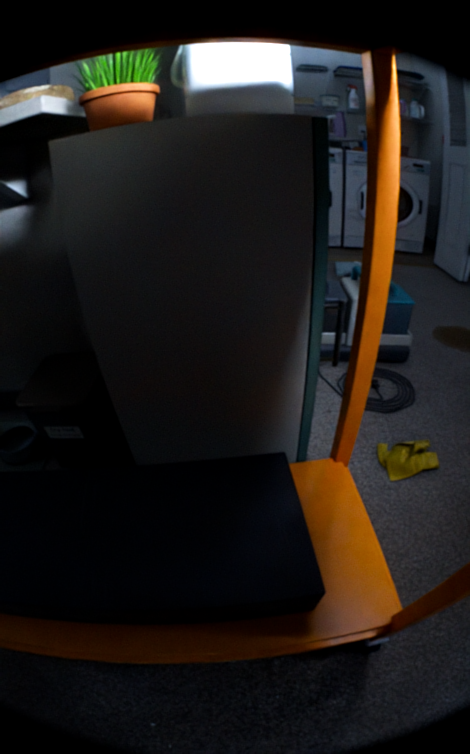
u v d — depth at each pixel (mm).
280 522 448
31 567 388
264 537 431
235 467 527
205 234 463
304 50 1746
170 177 405
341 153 1964
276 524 446
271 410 682
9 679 432
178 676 492
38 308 887
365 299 434
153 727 388
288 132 353
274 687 468
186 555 413
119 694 447
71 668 485
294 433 722
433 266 2212
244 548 420
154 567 399
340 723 382
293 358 600
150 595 367
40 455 965
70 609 350
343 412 578
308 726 385
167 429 731
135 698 443
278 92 333
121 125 373
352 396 539
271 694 455
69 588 368
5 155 518
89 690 447
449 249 1992
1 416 1114
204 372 629
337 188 2164
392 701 405
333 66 1850
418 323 1515
